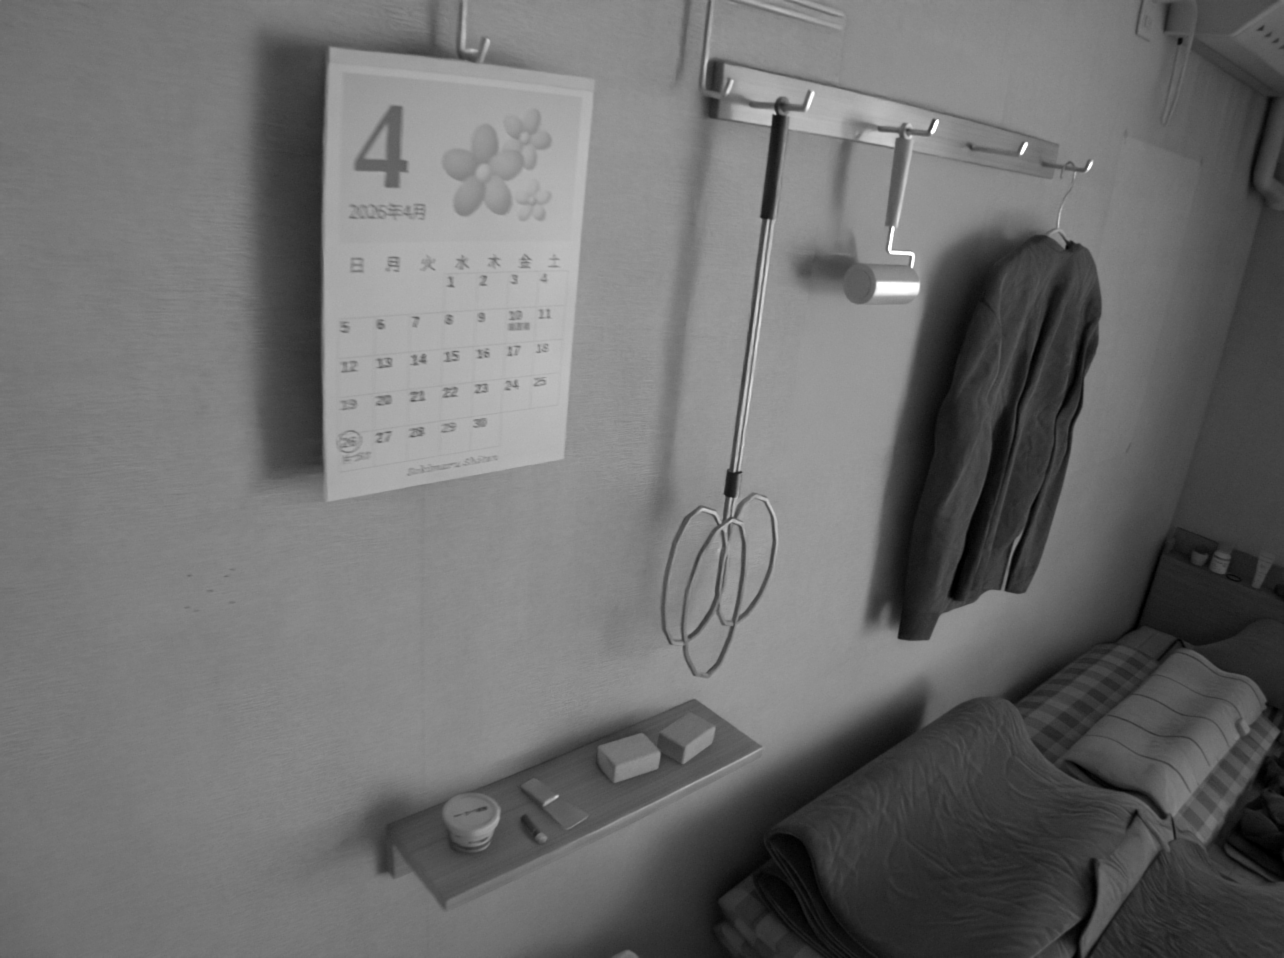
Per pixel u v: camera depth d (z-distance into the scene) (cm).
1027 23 126.2
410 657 91.3
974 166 128.7
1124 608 266.2
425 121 68.9
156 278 63.4
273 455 74.5
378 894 99.4
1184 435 250.1
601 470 100.1
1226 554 253.4
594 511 101.5
